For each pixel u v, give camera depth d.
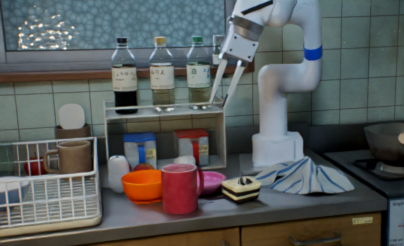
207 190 1.361
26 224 1.149
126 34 1.717
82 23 1.681
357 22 1.810
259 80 1.559
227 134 1.757
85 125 1.609
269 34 1.747
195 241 1.237
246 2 1.204
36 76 1.586
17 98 1.609
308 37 1.458
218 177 1.447
